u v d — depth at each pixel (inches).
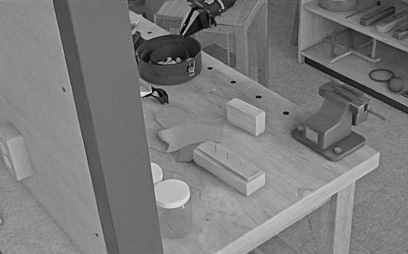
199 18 82.12
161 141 70.64
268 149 68.24
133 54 41.51
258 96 76.79
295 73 138.29
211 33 156.48
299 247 96.98
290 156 66.99
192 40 84.18
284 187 63.09
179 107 76.12
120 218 47.42
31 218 62.11
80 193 50.82
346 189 68.40
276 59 143.81
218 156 64.87
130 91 42.71
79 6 37.57
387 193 105.29
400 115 122.84
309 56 137.25
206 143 66.81
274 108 74.48
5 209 63.47
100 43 39.59
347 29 145.58
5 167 69.05
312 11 131.53
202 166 66.53
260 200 61.80
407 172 109.19
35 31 43.75
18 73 51.37
